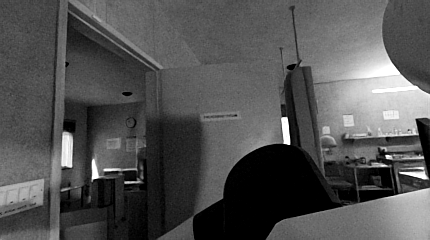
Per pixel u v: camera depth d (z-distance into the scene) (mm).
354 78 5109
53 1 912
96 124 6408
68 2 986
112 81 4222
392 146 4859
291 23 2475
